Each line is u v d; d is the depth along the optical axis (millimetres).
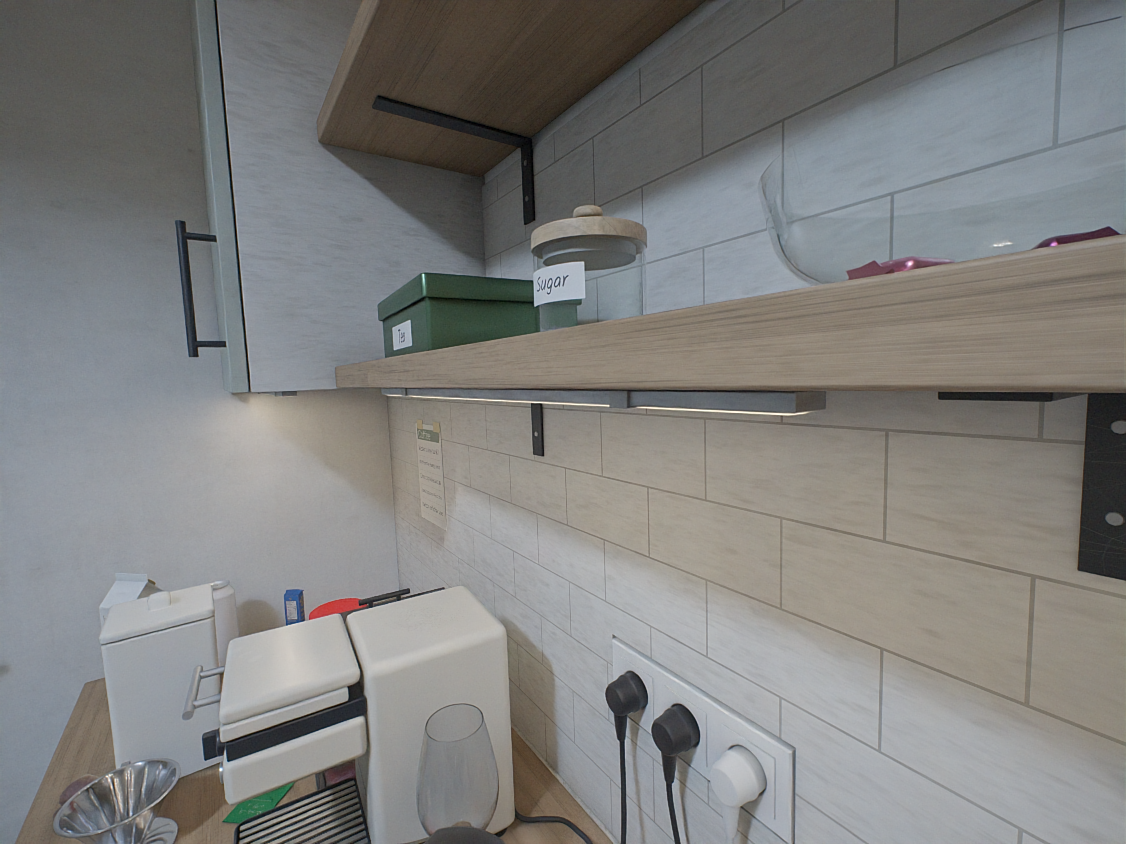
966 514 298
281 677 506
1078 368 93
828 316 130
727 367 157
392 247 699
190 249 1045
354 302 675
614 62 493
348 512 1252
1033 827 284
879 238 325
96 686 972
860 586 352
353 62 480
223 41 579
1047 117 257
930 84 296
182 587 1068
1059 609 268
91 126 951
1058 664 270
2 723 925
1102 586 254
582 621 638
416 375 398
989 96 275
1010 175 270
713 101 419
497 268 749
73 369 954
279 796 695
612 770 610
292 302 633
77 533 970
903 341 117
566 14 425
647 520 525
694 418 462
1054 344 96
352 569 1264
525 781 709
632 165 502
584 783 664
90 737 829
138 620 716
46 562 947
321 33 635
